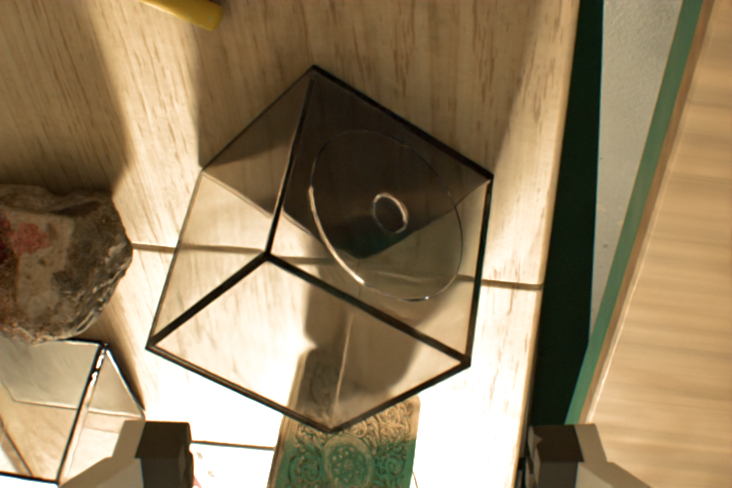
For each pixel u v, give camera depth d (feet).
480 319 1.540
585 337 2.811
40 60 1.255
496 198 1.327
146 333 1.721
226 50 1.198
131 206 1.457
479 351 1.608
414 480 1.987
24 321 1.319
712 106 0.987
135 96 1.281
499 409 1.737
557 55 1.129
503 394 1.697
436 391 1.721
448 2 1.096
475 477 1.949
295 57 1.191
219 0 1.141
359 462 1.609
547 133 1.224
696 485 1.593
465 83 1.183
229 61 1.211
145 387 1.871
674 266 1.184
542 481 0.781
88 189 1.442
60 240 1.338
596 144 3.184
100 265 1.364
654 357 1.333
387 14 1.122
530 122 1.214
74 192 1.427
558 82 1.159
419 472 1.966
